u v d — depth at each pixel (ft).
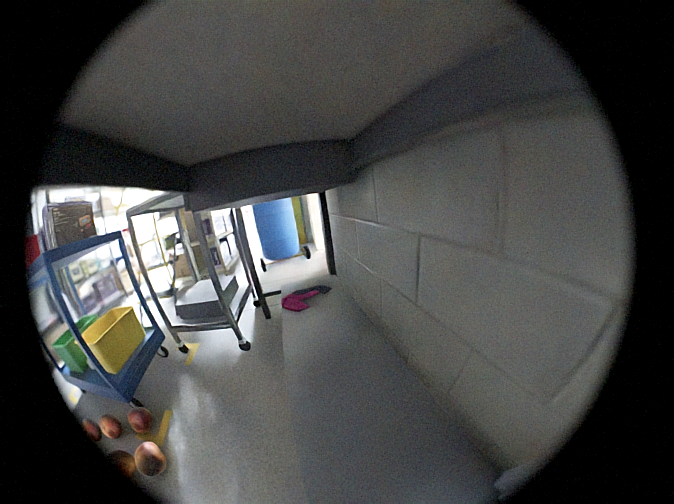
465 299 0.886
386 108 0.884
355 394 1.196
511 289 0.565
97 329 1.027
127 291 4.788
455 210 0.877
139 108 0.279
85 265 2.344
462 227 0.852
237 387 1.851
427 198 1.089
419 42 0.296
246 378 2.035
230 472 0.630
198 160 1.128
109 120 0.199
